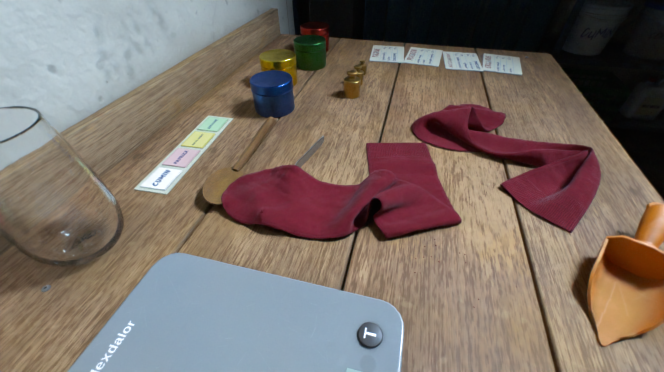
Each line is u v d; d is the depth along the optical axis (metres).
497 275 0.273
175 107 0.488
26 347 0.230
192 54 0.533
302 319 0.227
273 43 0.755
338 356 0.208
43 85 0.323
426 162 0.386
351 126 0.463
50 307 0.254
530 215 0.327
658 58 1.664
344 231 0.300
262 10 0.741
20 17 0.295
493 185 0.362
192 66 0.509
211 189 0.344
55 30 0.325
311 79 0.593
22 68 0.303
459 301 0.255
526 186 0.356
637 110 1.864
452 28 1.760
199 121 0.477
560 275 0.273
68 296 0.261
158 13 0.449
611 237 0.270
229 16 0.617
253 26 0.676
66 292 0.264
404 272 0.276
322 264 0.283
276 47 0.733
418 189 0.340
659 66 1.629
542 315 0.251
